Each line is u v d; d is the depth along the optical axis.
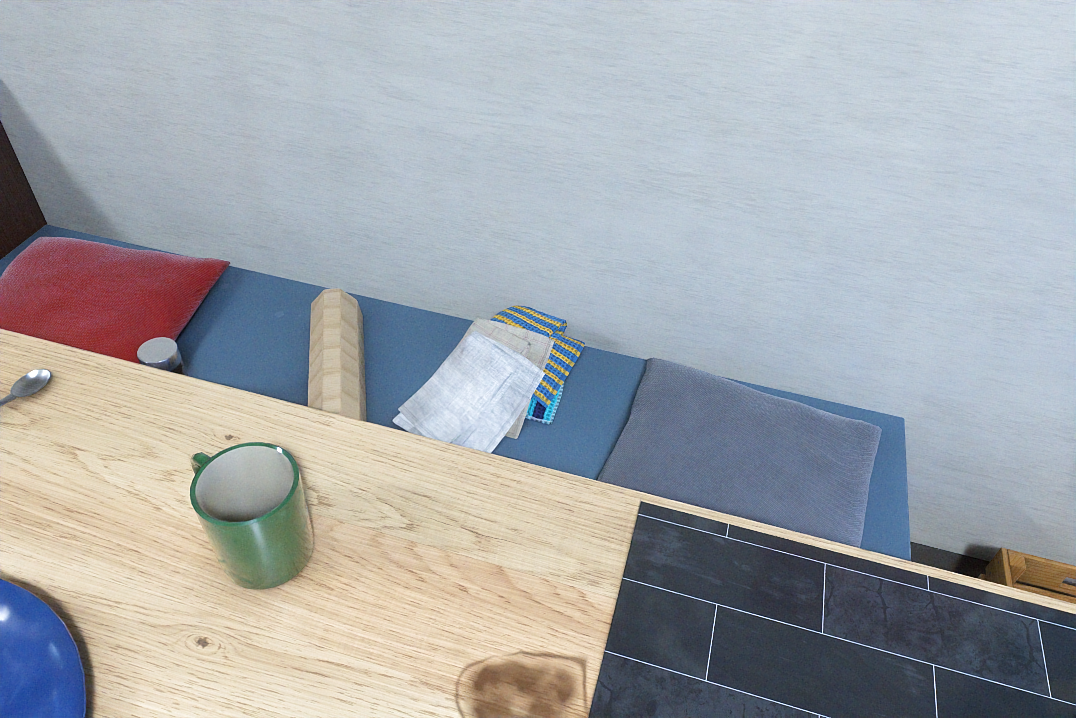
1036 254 1.084
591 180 1.203
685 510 0.737
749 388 1.180
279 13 1.170
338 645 0.635
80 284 1.274
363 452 0.773
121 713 0.593
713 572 0.689
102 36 1.286
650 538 0.711
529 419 1.197
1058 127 0.974
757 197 1.144
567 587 0.678
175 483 0.740
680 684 0.619
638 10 1.023
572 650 0.638
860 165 1.072
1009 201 1.048
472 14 1.088
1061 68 0.932
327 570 0.682
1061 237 1.059
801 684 0.622
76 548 0.689
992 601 0.679
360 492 0.739
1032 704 0.618
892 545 1.062
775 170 1.110
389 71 1.180
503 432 1.166
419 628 0.647
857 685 0.623
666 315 1.329
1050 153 0.995
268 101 1.276
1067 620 0.669
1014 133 0.992
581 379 1.259
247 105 1.293
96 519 0.710
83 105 1.392
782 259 1.198
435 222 1.339
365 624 0.648
